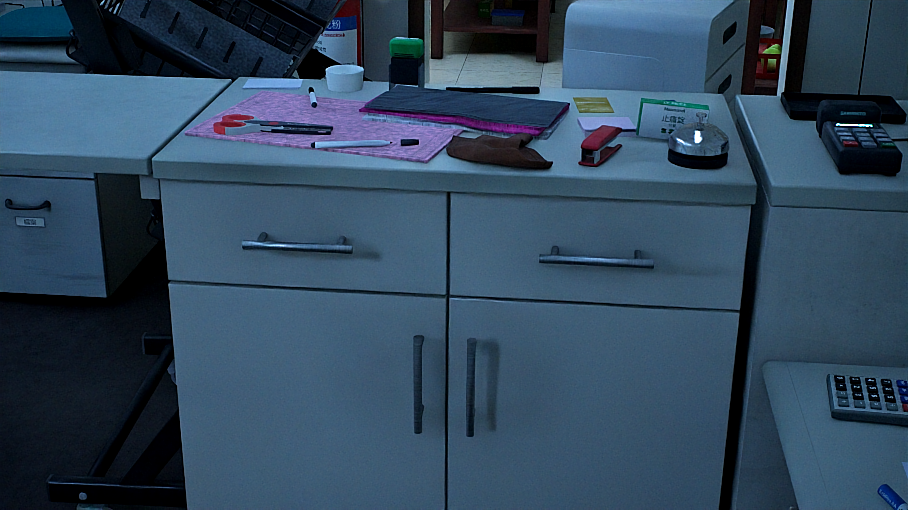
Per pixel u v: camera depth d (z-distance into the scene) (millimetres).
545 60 6330
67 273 3509
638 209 1641
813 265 1624
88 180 3394
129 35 2148
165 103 1926
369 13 3821
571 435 1781
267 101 1919
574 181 1615
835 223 1599
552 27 7123
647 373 1731
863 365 1670
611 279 1683
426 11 3846
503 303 1713
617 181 1609
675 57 3109
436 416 1792
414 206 1673
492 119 1788
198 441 1852
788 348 1672
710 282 1669
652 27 3108
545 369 1745
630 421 1762
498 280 1701
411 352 1757
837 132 1675
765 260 1628
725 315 1685
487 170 1631
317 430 1822
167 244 1734
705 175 1620
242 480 1870
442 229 1682
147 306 3559
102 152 1694
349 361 1773
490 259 1691
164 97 1958
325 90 1999
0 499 2649
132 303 3577
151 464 2429
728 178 1609
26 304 3564
